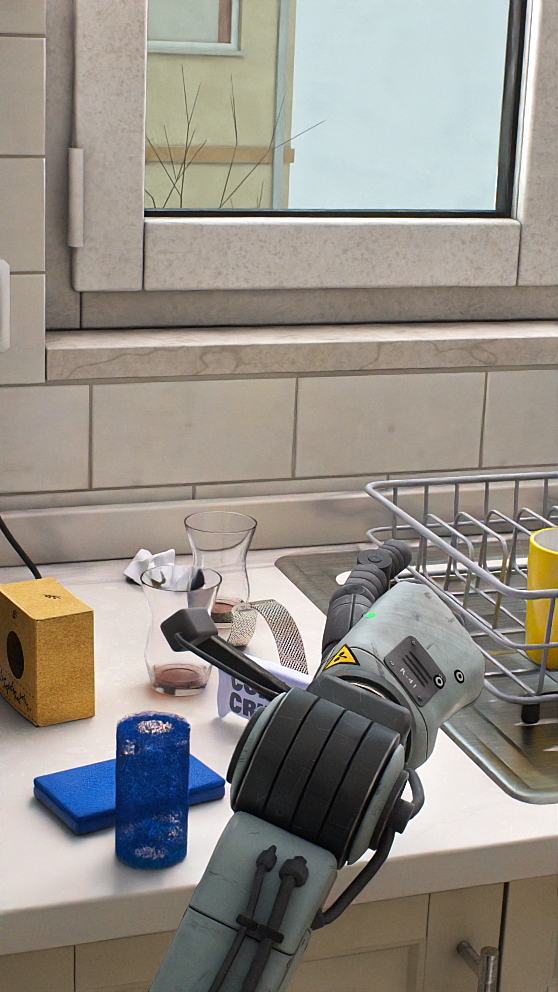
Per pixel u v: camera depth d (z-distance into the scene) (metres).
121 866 0.962
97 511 1.494
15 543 1.443
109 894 0.930
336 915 0.747
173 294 1.572
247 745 0.747
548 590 1.150
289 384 1.547
